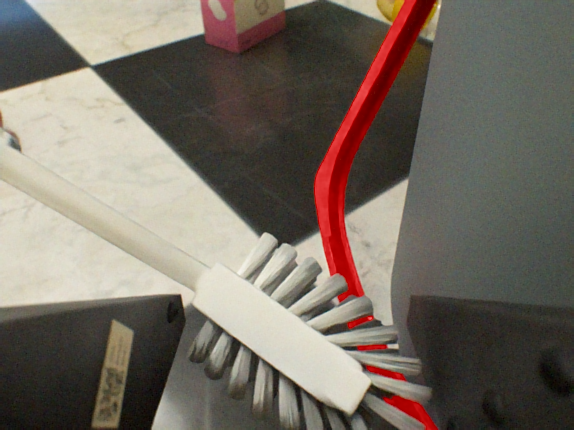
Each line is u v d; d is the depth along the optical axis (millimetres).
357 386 98
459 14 114
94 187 312
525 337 61
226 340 119
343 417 113
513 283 110
